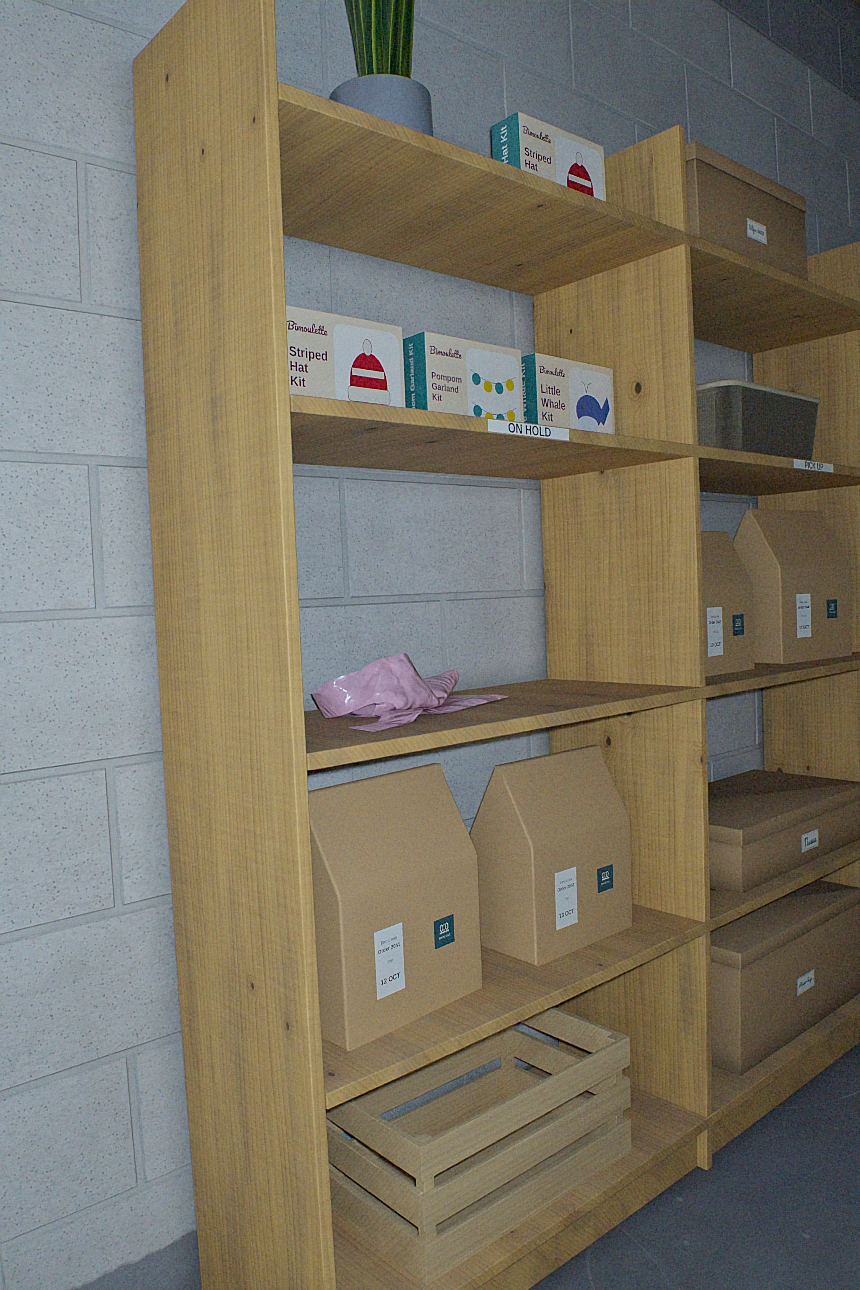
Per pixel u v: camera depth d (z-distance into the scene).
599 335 1.670
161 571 1.273
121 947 1.273
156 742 1.305
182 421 1.201
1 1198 1.165
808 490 2.201
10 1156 1.174
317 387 1.229
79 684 1.234
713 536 1.828
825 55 2.574
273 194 1.021
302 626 1.460
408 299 1.591
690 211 1.637
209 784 1.205
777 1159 1.618
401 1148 1.243
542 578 1.813
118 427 1.265
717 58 2.209
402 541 1.588
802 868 1.844
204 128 1.117
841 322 2.023
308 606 1.470
